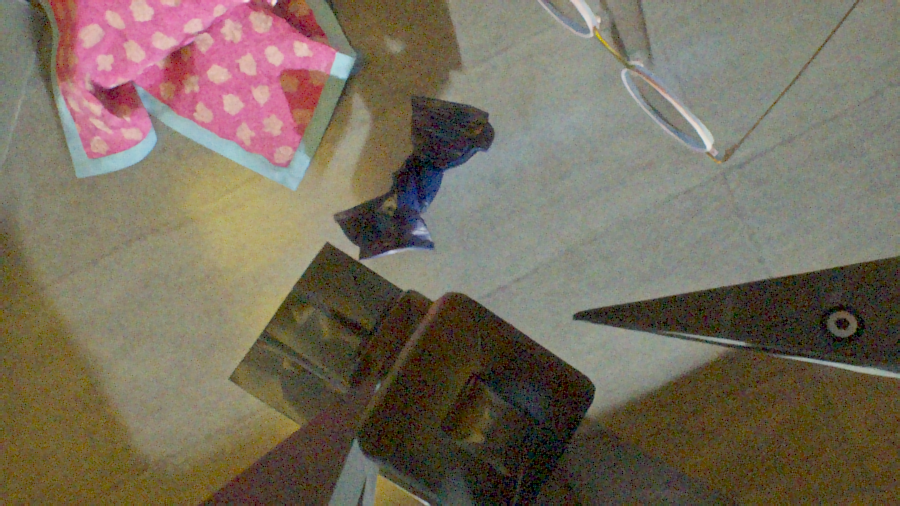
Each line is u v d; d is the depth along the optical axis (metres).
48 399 0.306
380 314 0.157
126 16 0.259
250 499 0.067
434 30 0.298
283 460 0.075
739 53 0.301
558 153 0.303
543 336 0.308
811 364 0.312
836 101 0.303
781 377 0.312
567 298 0.307
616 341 0.309
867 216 0.307
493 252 0.305
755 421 0.313
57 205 0.300
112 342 0.305
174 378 0.306
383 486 0.312
